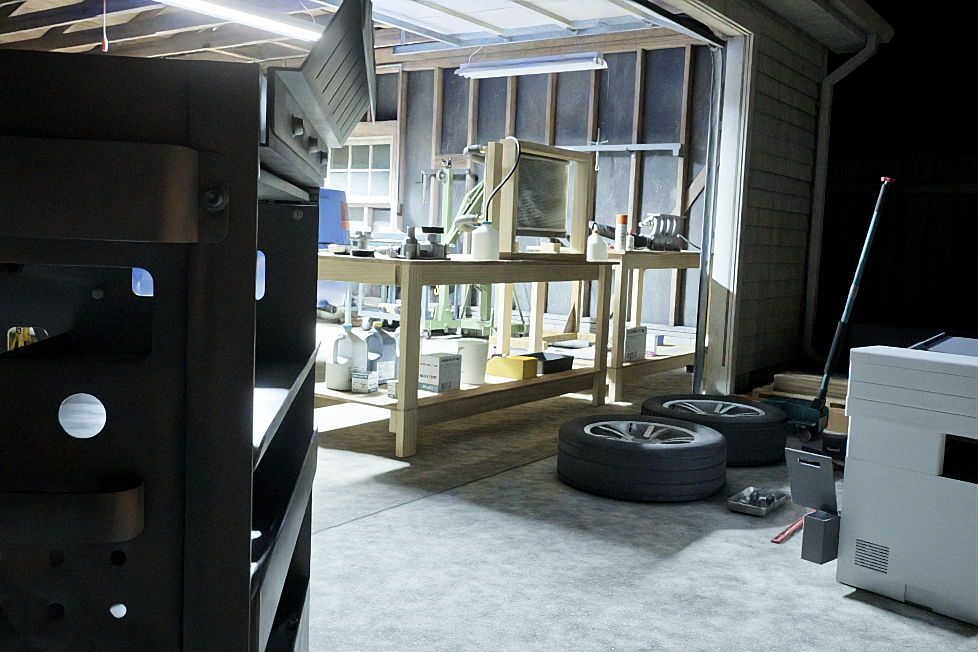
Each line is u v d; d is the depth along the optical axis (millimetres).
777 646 2117
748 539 2882
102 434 696
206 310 692
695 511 3161
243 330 696
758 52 5473
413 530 2834
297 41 8527
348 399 3902
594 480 3282
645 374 5639
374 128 8863
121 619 711
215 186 680
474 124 8233
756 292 5797
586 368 5127
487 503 3153
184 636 714
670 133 7203
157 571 710
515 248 4535
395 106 8815
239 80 678
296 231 1330
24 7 9186
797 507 3262
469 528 2876
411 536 2777
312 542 2687
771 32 5600
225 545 710
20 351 1140
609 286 5073
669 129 7206
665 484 3214
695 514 3126
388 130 8762
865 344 6289
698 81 7051
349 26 764
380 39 7941
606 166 7543
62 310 1307
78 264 682
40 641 706
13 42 9183
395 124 8708
